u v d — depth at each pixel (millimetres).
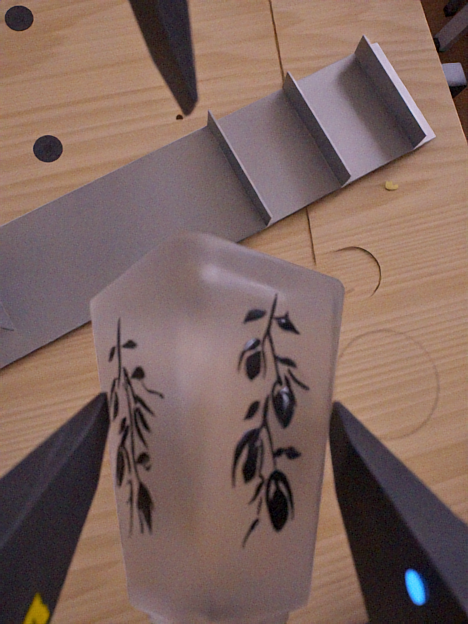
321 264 277
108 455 254
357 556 94
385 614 83
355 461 93
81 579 244
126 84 283
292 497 101
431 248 283
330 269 278
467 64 1278
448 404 271
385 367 271
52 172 272
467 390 273
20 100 277
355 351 271
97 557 246
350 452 96
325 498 259
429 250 283
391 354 273
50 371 257
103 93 281
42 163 273
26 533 73
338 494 103
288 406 104
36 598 79
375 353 272
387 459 90
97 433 101
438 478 265
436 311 278
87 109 279
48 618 86
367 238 281
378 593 85
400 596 77
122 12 289
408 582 74
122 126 279
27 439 252
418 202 287
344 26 299
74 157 275
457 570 66
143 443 101
